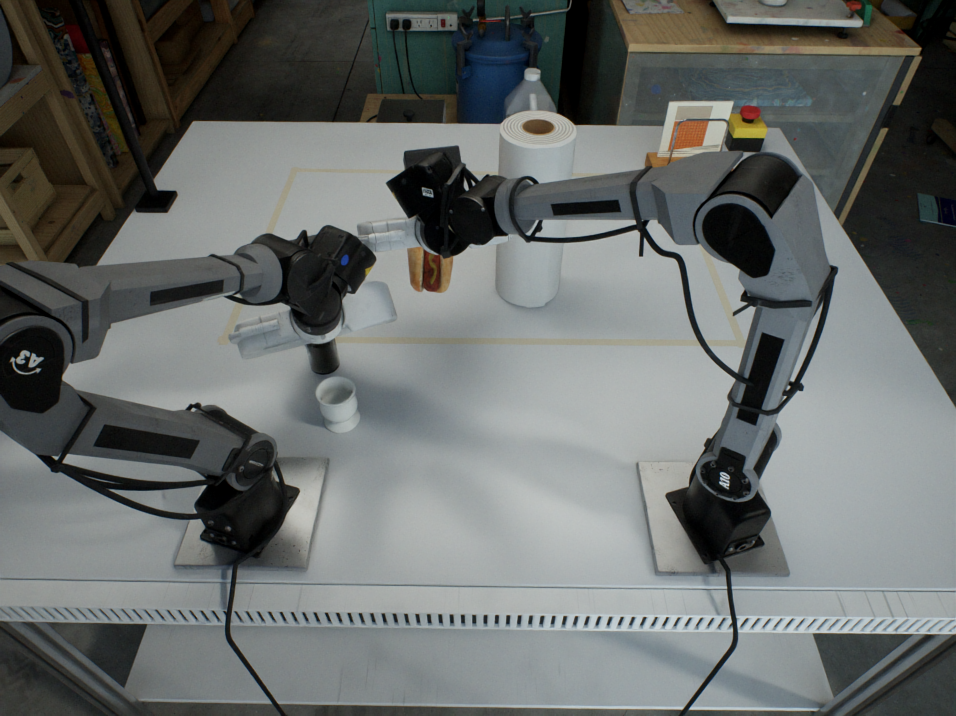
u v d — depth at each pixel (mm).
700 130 1284
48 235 2277
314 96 3394
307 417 889
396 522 780
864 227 2617
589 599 720
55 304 430
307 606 712
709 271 1113
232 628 1276
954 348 2146
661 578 734
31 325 415
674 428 880
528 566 743
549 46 2253
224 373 944
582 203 590
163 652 1243
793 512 793
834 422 889
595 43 2141
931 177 2886
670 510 782
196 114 3249
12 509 788
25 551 751
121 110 1103
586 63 2188
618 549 758
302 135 1432
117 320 494
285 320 776
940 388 933
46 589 723
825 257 532
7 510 787
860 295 1073
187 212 1225
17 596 717
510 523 780
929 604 717
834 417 895
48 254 2231
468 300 1058
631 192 551
